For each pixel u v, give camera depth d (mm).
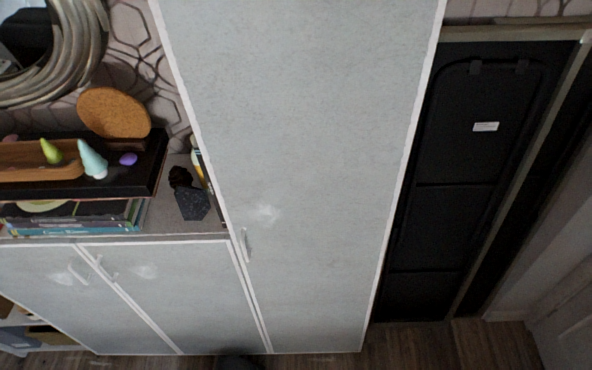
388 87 622
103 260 1058
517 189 1159
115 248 1008
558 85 916
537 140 1023
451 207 1249
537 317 1726
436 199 1221
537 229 1356
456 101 959
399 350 1792
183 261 1066
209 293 1230
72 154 961
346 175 790
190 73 599
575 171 1176
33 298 1260
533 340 1791
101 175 915
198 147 766
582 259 1414
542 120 990
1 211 956
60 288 1200
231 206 869
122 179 918
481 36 817
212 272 1118
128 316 1380
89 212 945
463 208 1253
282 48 567
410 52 574
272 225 932
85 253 1024
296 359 1784
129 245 997
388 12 527
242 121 675
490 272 1598
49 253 1028
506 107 973
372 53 575
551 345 1650
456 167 1121
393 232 1311
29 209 957
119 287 1187
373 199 854
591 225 1234
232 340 1589
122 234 994
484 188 1186
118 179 919
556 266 1453
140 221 1000
